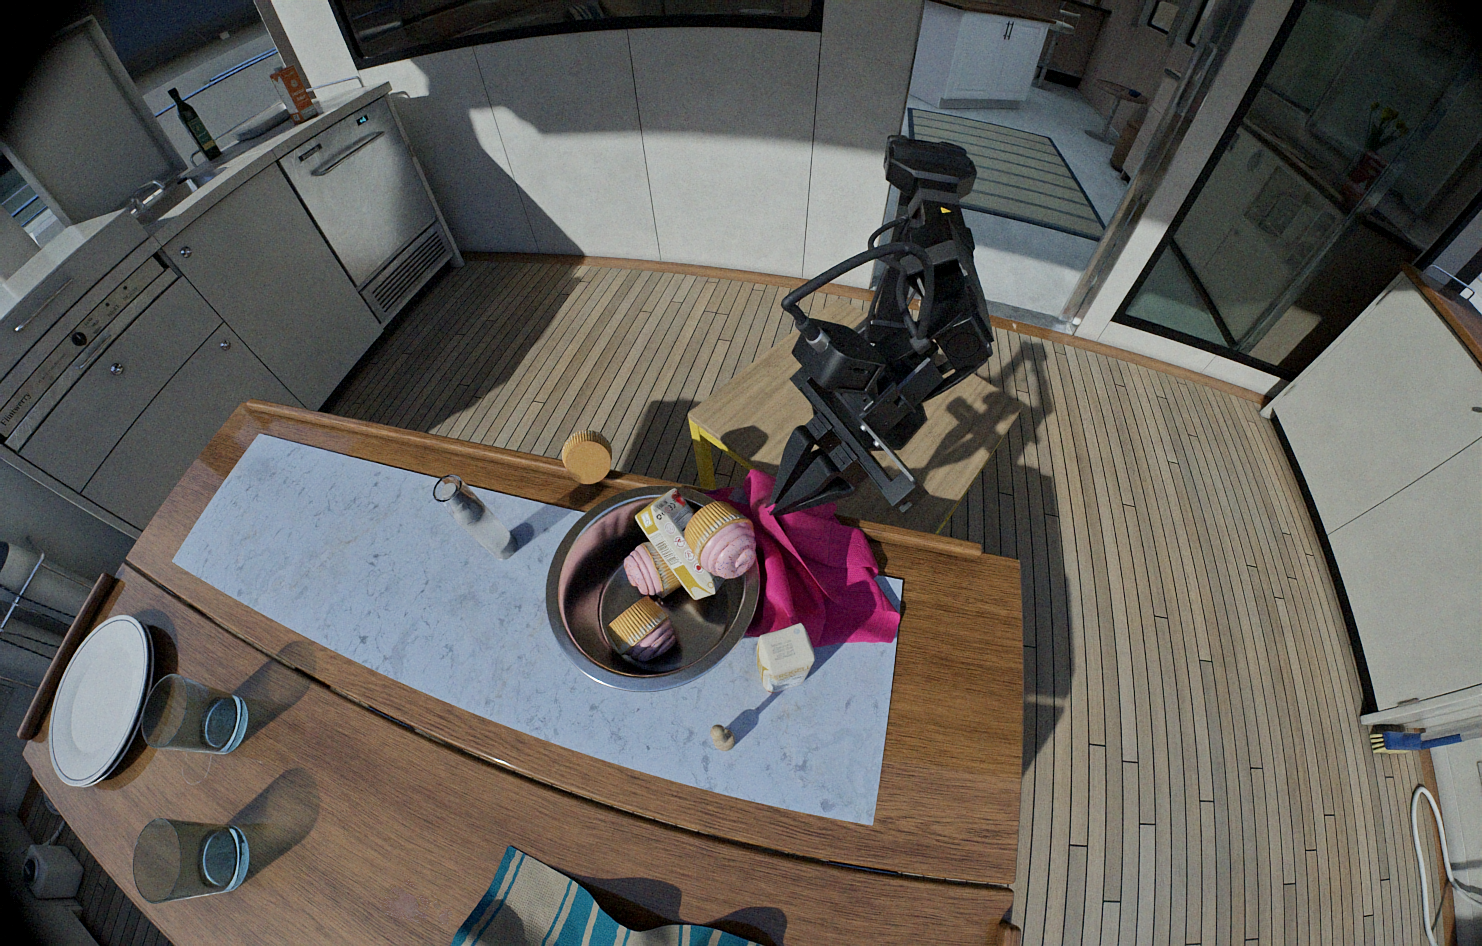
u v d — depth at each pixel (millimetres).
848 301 1930
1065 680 1151
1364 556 1131
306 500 575
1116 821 960
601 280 2000
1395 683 931
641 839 395
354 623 488
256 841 349
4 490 731
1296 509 1445
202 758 383
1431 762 910
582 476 549
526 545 549
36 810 719
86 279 661
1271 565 1320
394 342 1817
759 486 537
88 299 677
